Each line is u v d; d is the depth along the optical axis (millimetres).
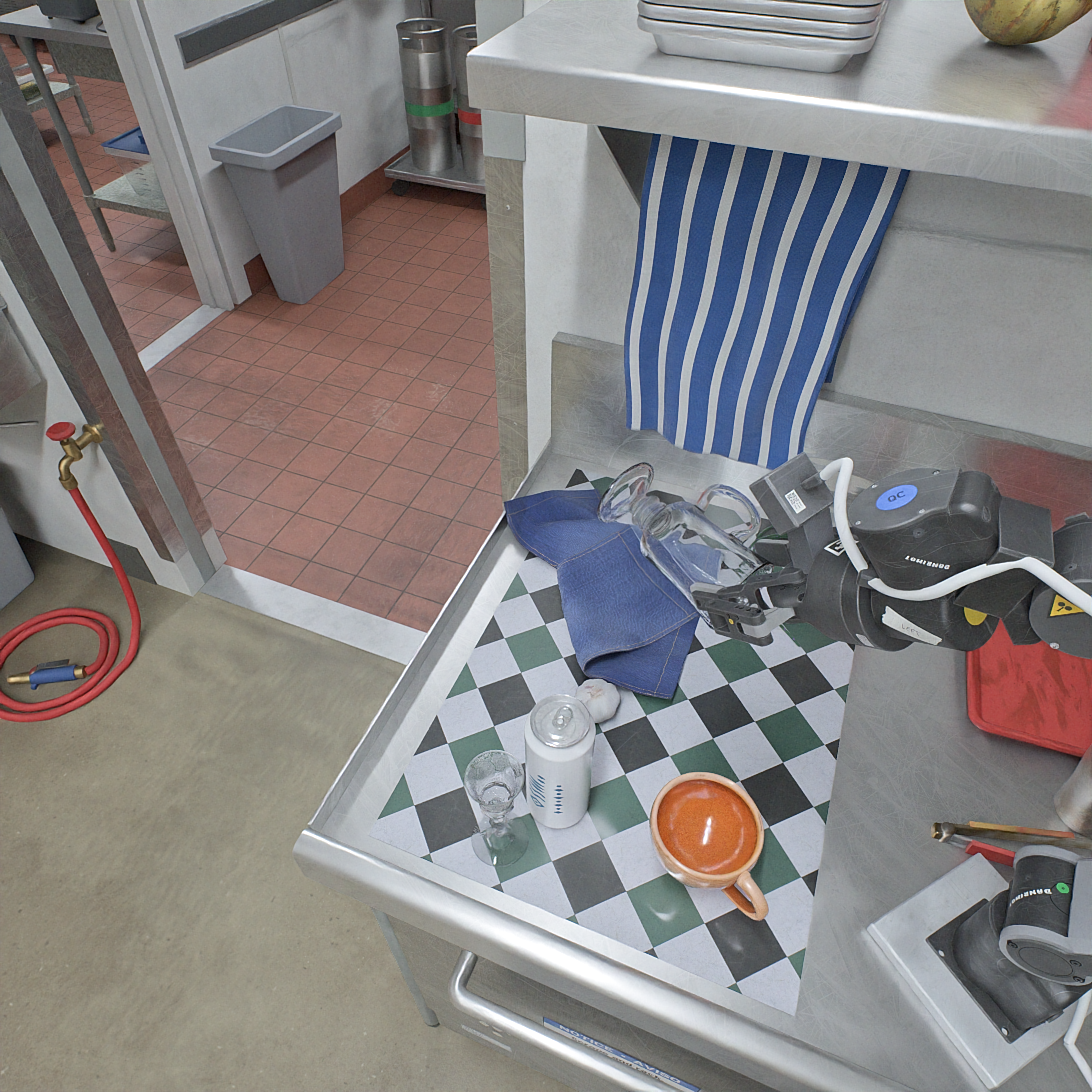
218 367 2915
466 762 862
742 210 705
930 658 956
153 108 2649
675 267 771
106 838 1699
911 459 991
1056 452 914
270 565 2240
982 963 670
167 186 2861
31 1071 1408
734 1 520
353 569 2229
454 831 809
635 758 865
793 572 562
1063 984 621
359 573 2219
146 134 2735
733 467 1107
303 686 1962
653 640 965
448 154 3813
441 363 2931
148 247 3568
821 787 841
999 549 412
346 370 2901
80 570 2228
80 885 1631
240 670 1995
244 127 2892
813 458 1045
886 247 859
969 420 958
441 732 887
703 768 856
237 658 2020
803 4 507
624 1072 809
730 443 890
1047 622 418
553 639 975
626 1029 859
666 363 855
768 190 689
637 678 915
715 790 788
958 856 791
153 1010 1474
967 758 865
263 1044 1436
